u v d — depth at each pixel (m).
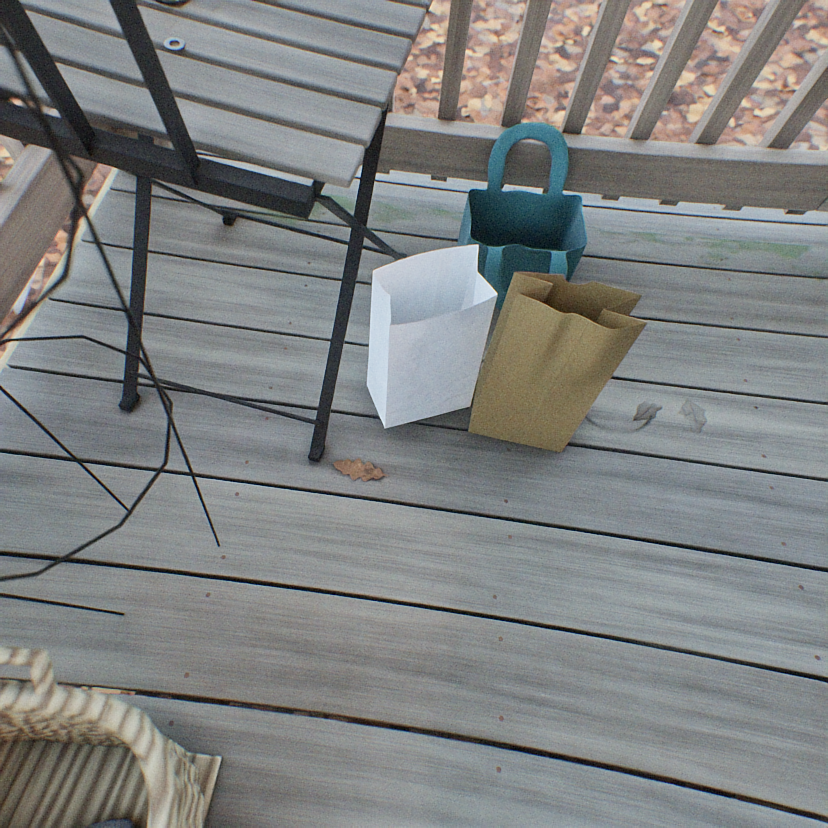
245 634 0.764
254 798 0.681
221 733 0.709
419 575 0.811
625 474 0.907
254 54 0.626
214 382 0.958
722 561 0.845
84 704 0.484
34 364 0.958
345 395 0.957
